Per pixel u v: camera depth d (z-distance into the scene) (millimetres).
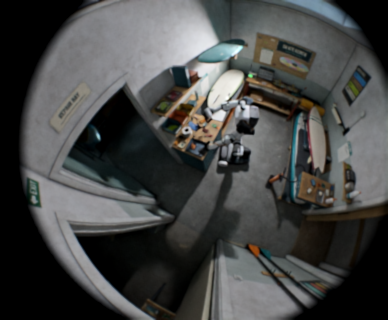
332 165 1508
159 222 1472
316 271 609
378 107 491
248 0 1209
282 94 2484
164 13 687
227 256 1138
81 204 512
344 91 1341
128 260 1509
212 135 1993
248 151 2308
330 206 1157
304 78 2150
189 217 2081
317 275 539
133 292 1015
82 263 145
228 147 2576
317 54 1474
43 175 280
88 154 1287
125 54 665
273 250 1590
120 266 1378
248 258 1230
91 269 156
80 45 292
